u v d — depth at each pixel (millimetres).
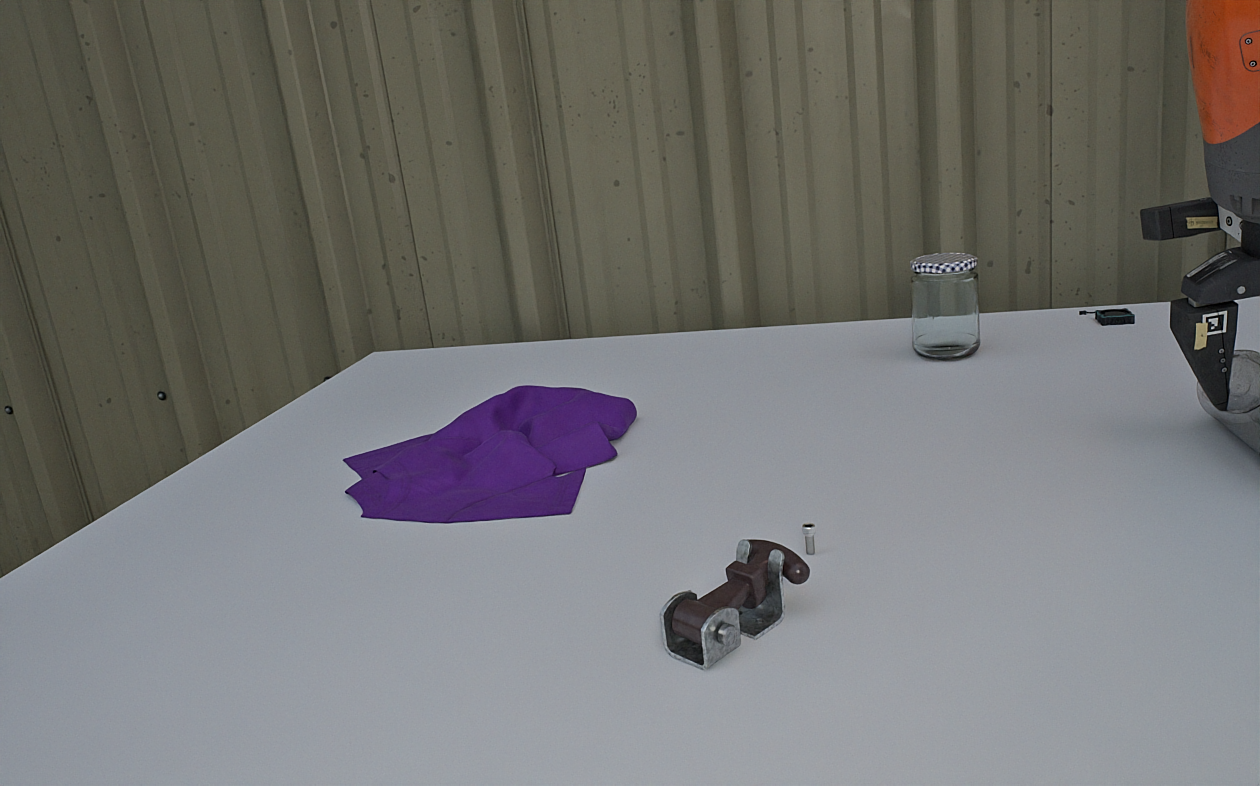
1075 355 1095
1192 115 1260
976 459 845
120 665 670
